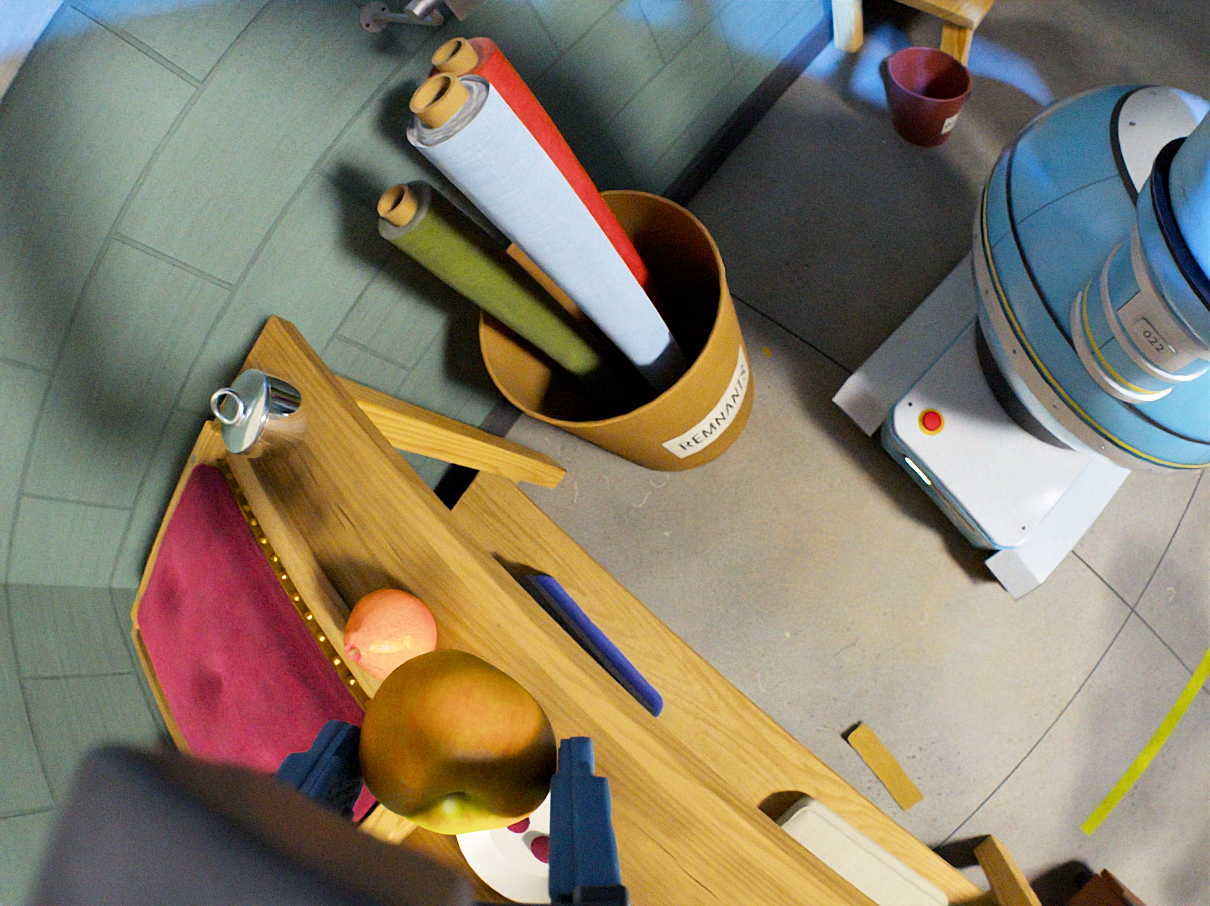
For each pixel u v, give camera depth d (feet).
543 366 3.330
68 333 1.464
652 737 1.120
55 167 1.072
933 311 2.930
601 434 2.607
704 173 4.054
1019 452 2.441
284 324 1.881
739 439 3.752
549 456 4.221
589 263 1.676
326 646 1.381
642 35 2.661
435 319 3.129
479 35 2.027
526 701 0.557
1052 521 2.478
